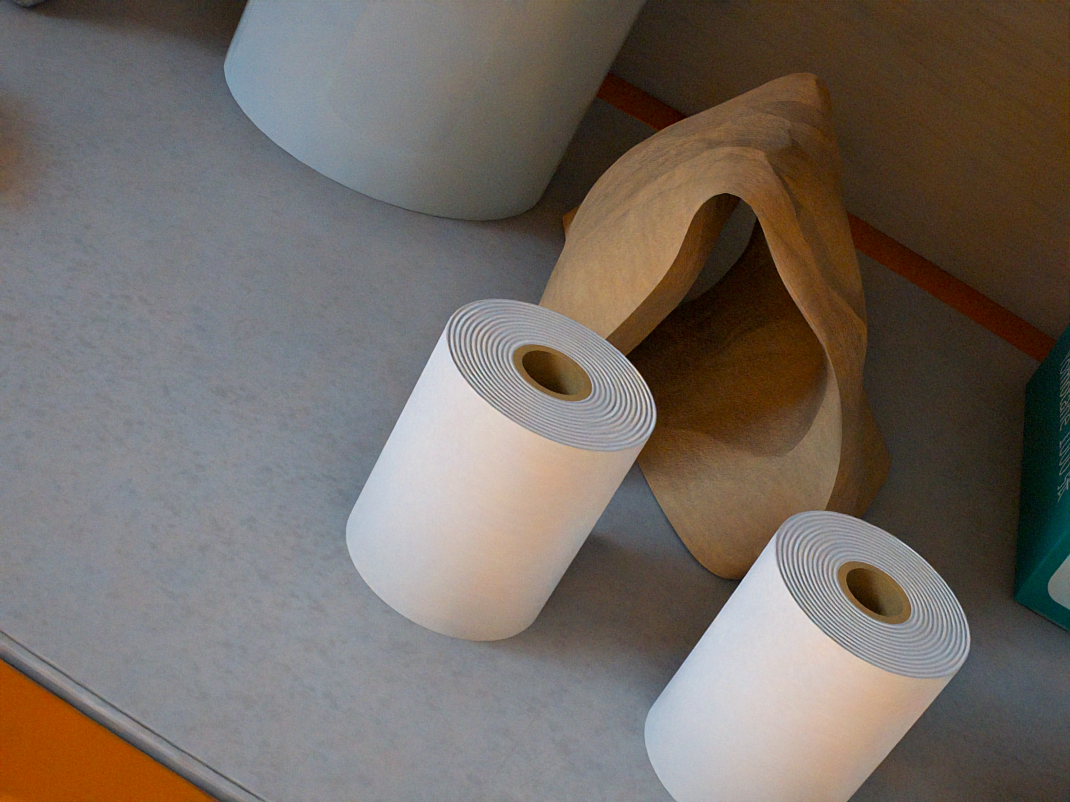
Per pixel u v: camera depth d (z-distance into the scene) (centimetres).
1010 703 43.9
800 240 40.5
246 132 50.2
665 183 43.2
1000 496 52.6
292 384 41.6
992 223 64.4
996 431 56.0
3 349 37.8
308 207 48.3
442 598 36.3
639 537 42.7
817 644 32.8
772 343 46.9
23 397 36.9
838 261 41.9
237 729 32.2
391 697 34.7
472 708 35.5
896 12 62.0
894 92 63.4
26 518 34.1
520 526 35.2
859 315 42.3
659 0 64.8
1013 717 43.4
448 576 36.0
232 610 34.7
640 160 47.1
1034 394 57.9
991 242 64.7
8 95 46.2
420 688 35.3
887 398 54.4
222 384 40.4
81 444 36.6
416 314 46.4
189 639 33.5
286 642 34.6
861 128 64.5
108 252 42.5
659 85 66.3
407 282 47.4
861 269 61.4
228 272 44.1
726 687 34.6
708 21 64.5
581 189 56.6
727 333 48.1
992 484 53.0
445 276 48.5
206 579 35.1
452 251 49.8
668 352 48.6
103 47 50.6
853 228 64.3
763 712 33.9
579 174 57.4
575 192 56.2
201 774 31.0
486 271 49.7
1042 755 42.6
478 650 37.0
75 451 36.3
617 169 48.6
